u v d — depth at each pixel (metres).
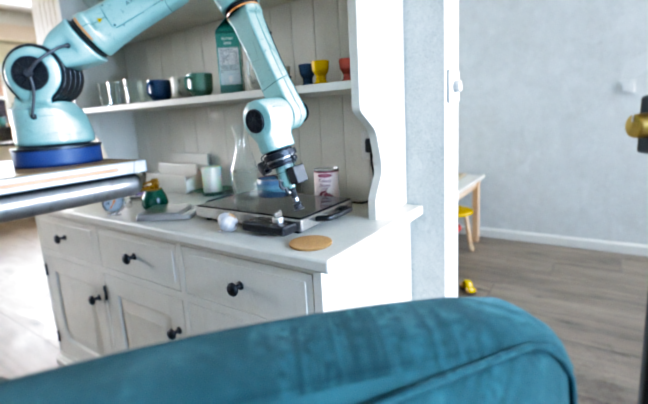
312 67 1.042
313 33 1.237
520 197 3.077
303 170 0.825
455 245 1.219
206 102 1.227
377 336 0.318
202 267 1.027
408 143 1.143
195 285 1.058
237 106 1.473
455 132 1.158
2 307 2.474
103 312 1.397
